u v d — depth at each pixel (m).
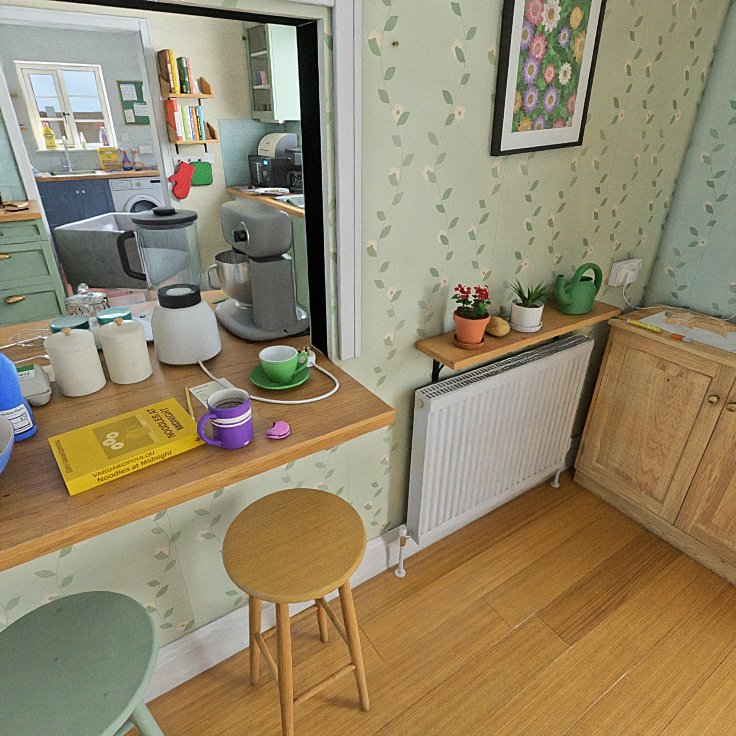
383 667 1.468
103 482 0.849
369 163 1.104
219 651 1.458
